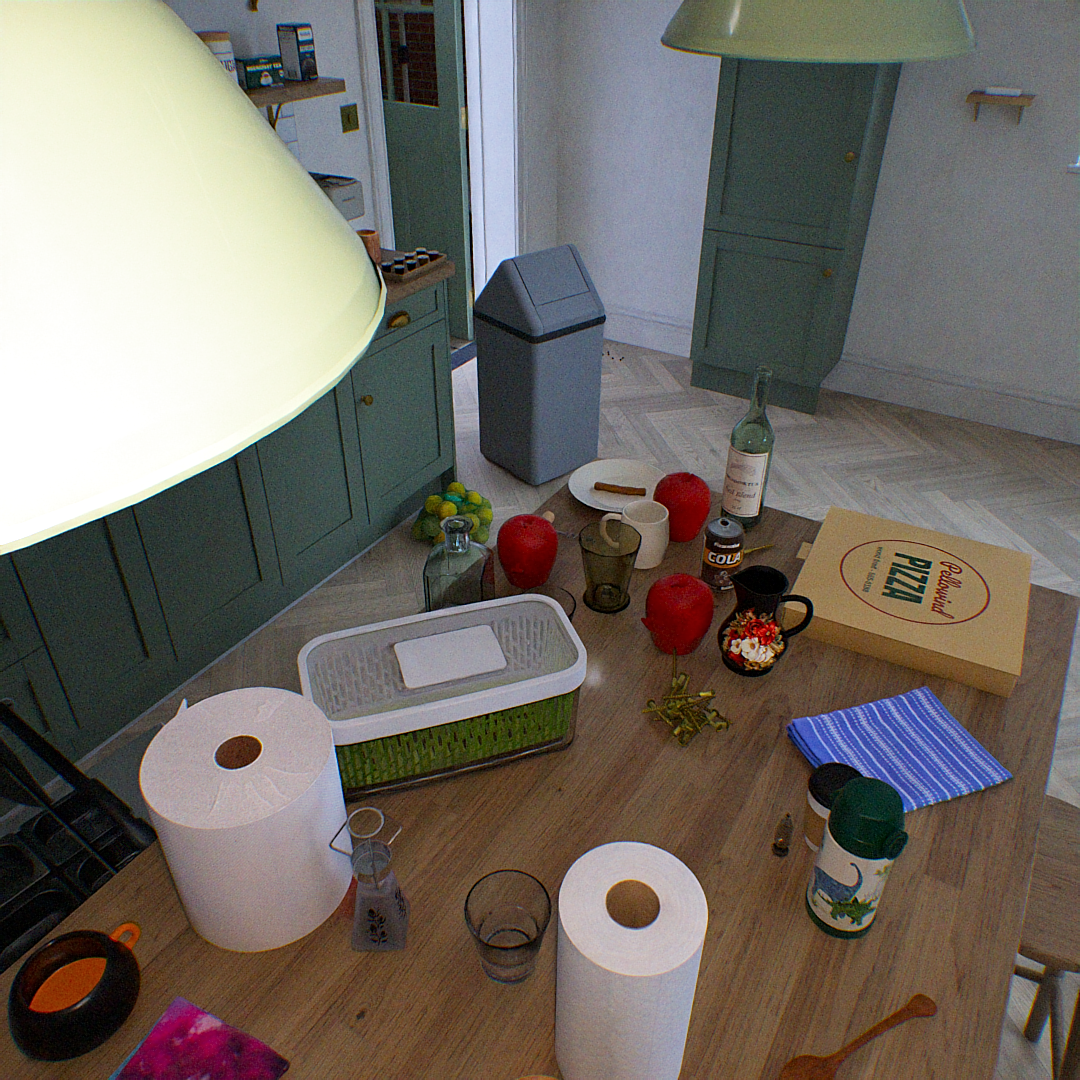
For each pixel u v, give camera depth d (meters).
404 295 2.766
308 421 2.631
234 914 0.920
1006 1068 1.735
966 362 3.923
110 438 0.177
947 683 1.304
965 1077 0.859
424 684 1.091
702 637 1.327
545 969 0.945
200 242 0.202
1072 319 3.633
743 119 3.565
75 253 0.179
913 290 3.895
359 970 0.944
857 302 4.043
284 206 0.234
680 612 1.287
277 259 0.221
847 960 0.954
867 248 3.912
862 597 1.397
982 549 1.506
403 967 0.946
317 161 3.148
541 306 3.182
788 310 3.837
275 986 0.930
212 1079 0.829
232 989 0.927
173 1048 0.858
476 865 1.049
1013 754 1.193
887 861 0.905
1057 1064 1.491
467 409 4.095
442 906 1.005
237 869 0.881
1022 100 3.278
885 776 1.148
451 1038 0.886
